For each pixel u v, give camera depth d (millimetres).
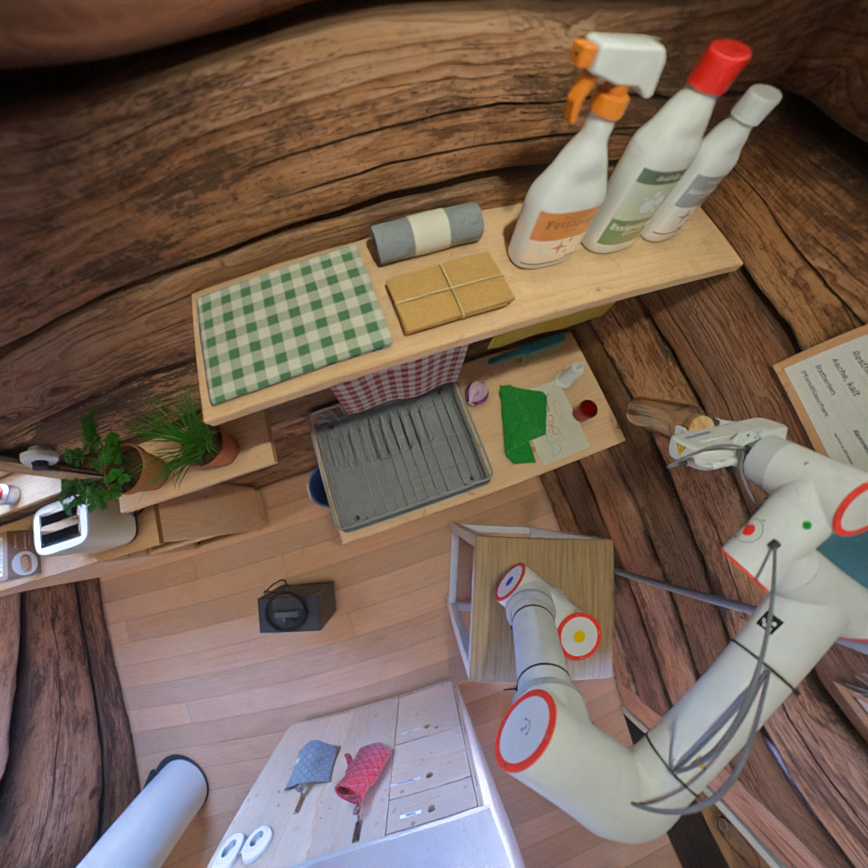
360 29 211
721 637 739
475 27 227
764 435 408
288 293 405
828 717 505
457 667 1529
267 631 1315
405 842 626
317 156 312
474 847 621
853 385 360
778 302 439
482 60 257
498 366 1010
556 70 280
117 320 403
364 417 962
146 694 1443
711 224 470
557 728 320
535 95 306
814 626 280
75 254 288
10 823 967
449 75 267
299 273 413
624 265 437
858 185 311
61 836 1047
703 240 458
